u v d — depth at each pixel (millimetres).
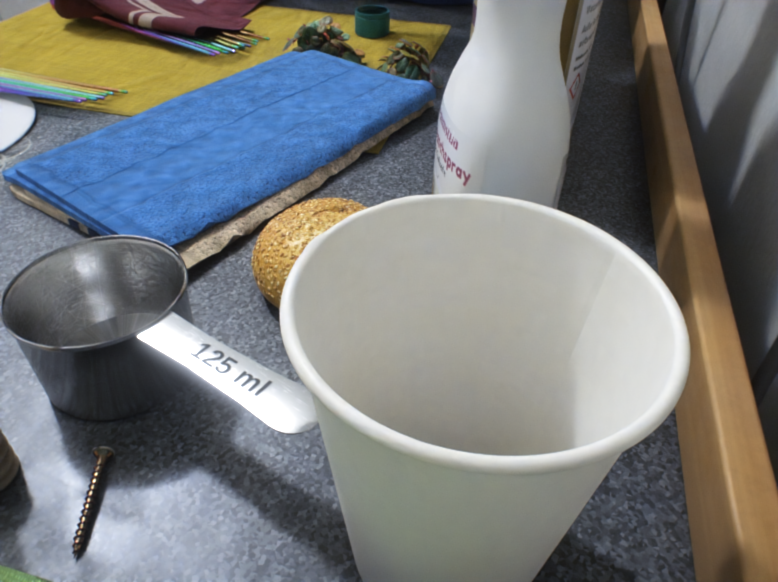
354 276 172
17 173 360
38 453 231
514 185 275
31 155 403
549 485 119
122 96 473
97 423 242
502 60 260
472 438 222
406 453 110
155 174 357
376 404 204
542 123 264
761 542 174
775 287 325
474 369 206
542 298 181
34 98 467
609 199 378
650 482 228
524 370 196
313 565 201
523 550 144
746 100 425
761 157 378
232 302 298
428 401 215
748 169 396
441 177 306
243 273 315
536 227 173
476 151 273
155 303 283
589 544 209
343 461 140
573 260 170
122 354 223
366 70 483
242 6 640
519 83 260
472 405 214
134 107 459
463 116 276
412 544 144
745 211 388
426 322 196
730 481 189
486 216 176
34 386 256
